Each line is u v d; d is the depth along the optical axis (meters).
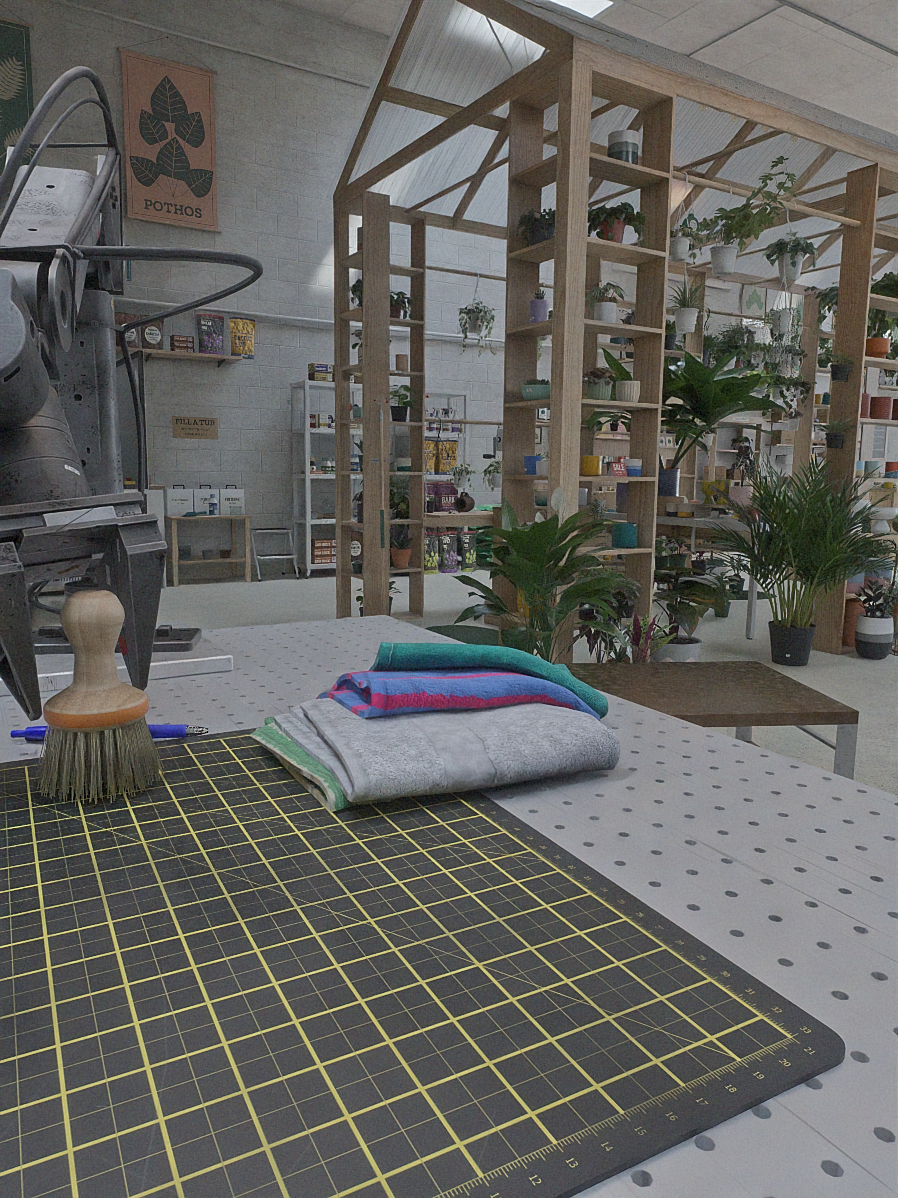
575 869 0.421
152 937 0.356
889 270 13.063
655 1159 0.248
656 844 0.457
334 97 8.150
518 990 0.323
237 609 6.365
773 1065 0.284
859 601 5.229
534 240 3.868
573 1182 0.236
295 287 8.187
